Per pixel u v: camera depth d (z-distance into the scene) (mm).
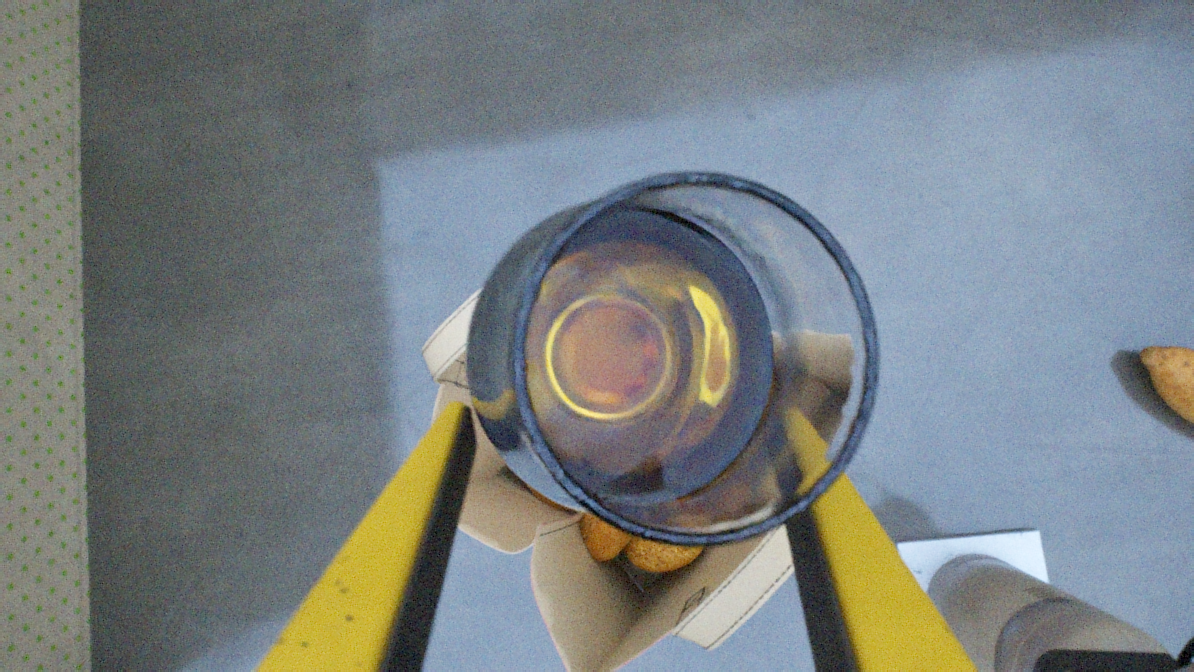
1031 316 620
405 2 757
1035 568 589
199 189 772
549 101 717
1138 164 620
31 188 734
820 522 113
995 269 630
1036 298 621
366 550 109
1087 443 601
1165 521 585
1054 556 595
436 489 122
